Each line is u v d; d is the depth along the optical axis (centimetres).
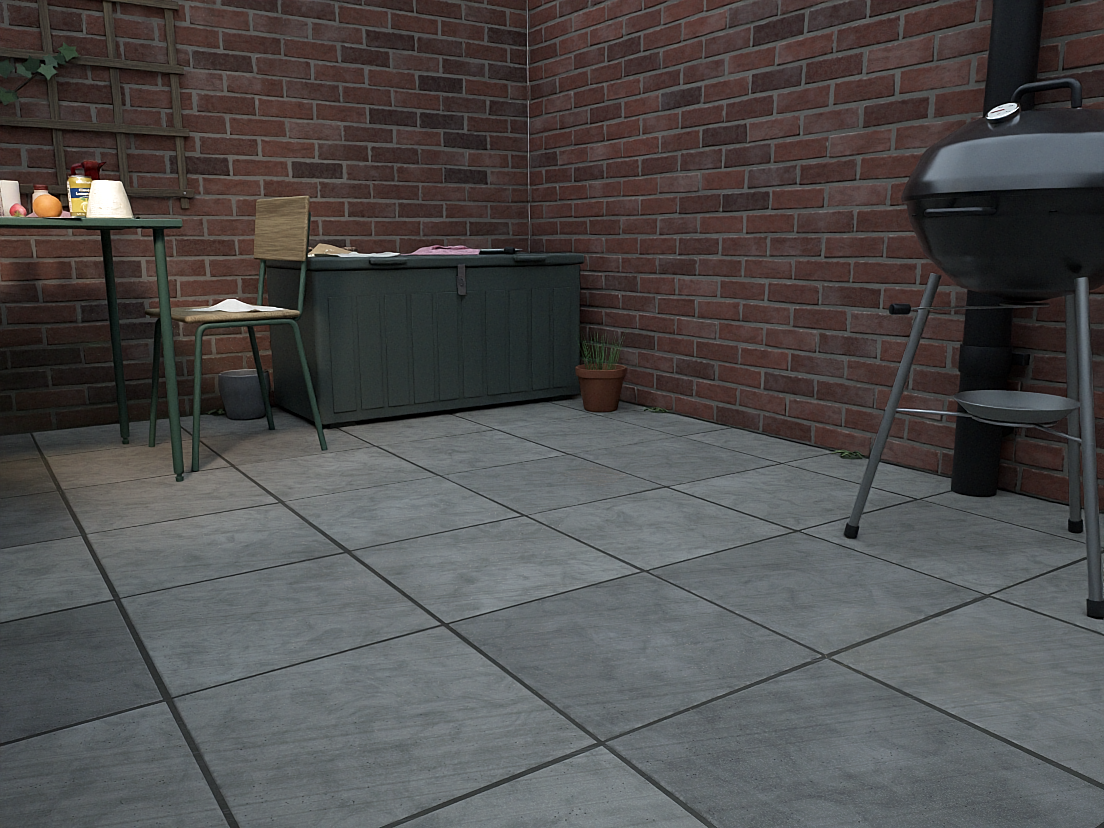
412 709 130.7
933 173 171.3
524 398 365.5
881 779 113.8
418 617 162.5
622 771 115.4
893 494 238.8
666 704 131.8
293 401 341.7
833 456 279.6
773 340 302.7
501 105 402.0
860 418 277.3
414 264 328.4
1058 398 188.3
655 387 356.7
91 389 327.9
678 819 106.0
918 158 252.0
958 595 171.5
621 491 241.9
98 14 311.9
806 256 288.0
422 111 382.2
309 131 356.9
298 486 249.0
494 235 410.5
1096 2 211.3
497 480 253.4
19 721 128.9
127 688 137.9
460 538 204.9
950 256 174.1
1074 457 201.4
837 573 182.6
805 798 109.9
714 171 317.5
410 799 110.0
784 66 287.4
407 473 262.2
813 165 281.6
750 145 302.3
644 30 339.9
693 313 333.7
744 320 312.8
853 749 120.4
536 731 124.7
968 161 164.9
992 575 181.5
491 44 395.2
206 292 344.9
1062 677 140.0
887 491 241.9
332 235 368.6
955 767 116.5
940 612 164.3
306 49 351.6
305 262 282.4
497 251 365.9
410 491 242.9
